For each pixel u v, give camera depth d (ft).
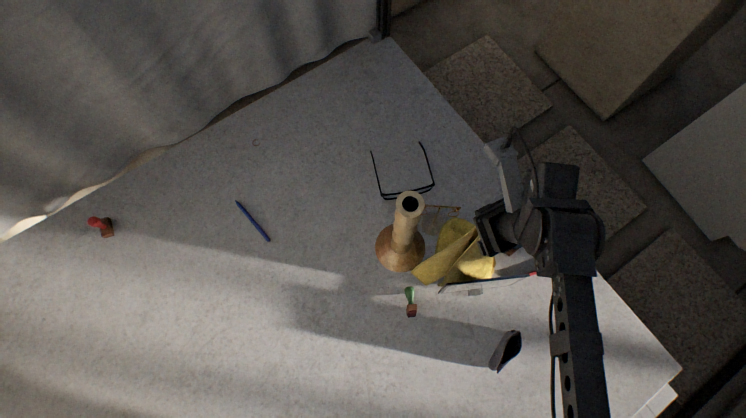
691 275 5.645
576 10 5.807
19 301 3.041
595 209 5.923
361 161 3.510
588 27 5.793
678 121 6.577
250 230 3.278
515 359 3.020
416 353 3.011
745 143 4.853
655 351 3.071
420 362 2.992
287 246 3.245
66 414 2.807
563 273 1.482
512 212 2.036
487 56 6.757
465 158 3.552
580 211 1.742
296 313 3.078
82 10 2.261
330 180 3.443
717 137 5.111
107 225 3.192
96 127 2.990
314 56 3.778
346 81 3.773
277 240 3.258
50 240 3.198
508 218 2.038
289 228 3.294
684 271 5.661
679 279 5.621
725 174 5.251
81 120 2.865
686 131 5.436
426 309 3.118
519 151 6.306
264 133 3.569
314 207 3.359
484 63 6.709
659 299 5.521
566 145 6.255
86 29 2.343
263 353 2.977
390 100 3.721
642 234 5.924
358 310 3.100
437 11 7.162
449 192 3.442
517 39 7.017
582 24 5.849
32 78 2.447
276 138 3.556
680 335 5.373
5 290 3.063
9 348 2.932
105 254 3.177
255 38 3.179
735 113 4.789
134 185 3.371
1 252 3.155
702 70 6.926
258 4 2.958
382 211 3.367
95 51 2.470
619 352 3.060
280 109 3.653
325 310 3.092
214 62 3.183
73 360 2.920
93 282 3.104
